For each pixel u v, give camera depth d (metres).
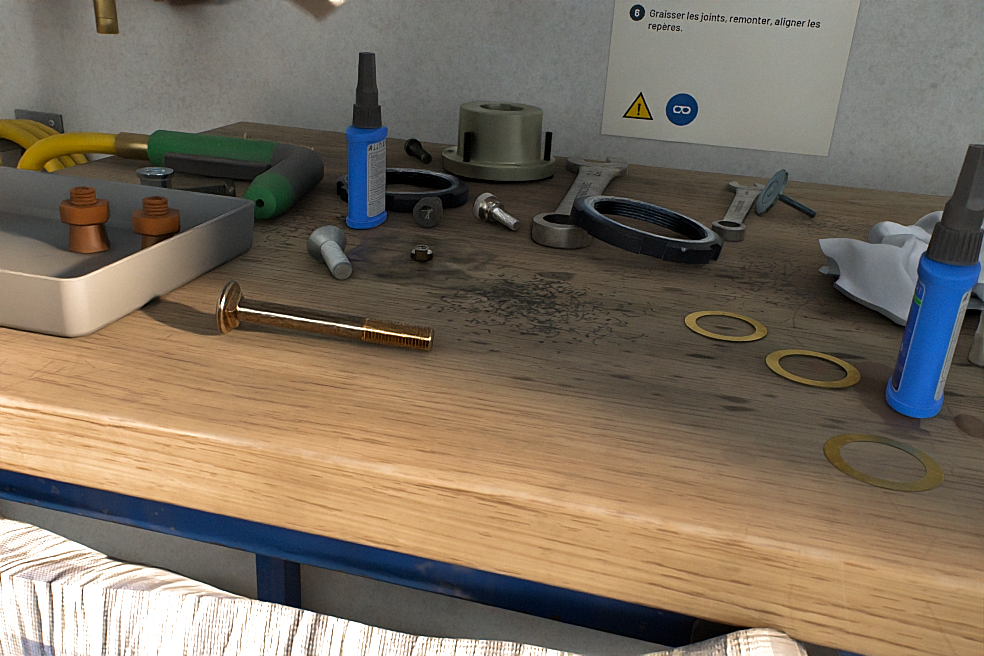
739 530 0.288
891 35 0.771
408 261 0.526
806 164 0.826
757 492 0.311
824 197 0.755
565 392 0.375
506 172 0.721
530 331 0.437
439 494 0.309
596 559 0.302
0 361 0.372
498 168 0.719
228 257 0.502
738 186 0.748
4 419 0.349
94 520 1.231
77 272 0.469
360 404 0.354
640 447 0.335
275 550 0.378
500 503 0.304
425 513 0.314
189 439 0.329
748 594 0.291
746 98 0.817
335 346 0.406
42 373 0.364
